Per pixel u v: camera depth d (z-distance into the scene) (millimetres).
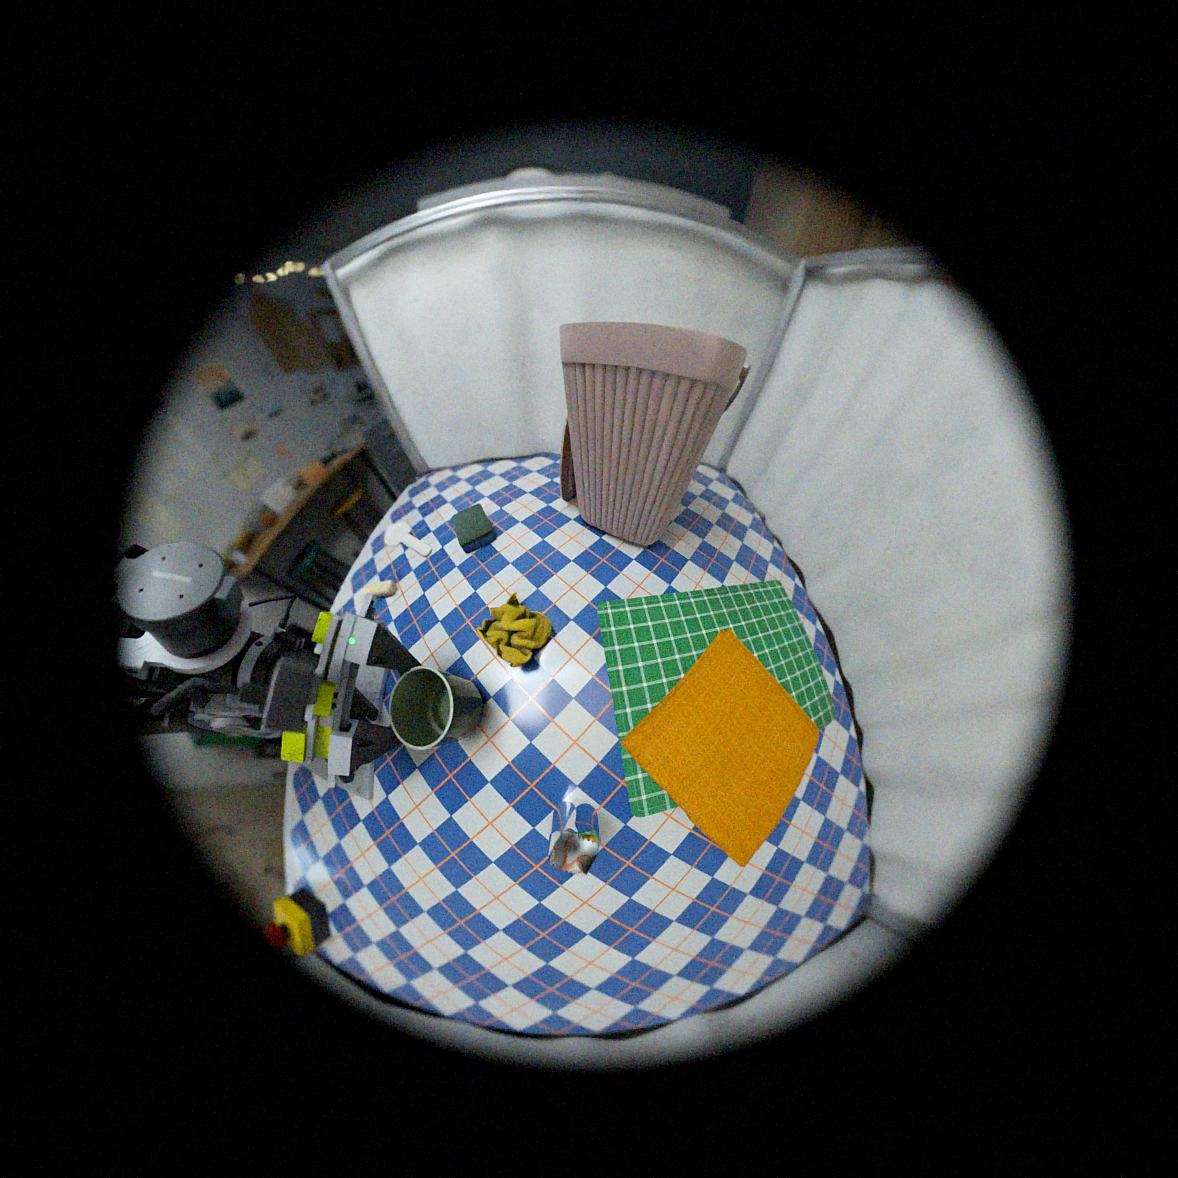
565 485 370
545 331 274
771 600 317
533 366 344
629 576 332
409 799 147
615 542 369
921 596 121
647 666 258
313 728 77
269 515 345
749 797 157
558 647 270
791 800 145
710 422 160
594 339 121
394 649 151
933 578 102
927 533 101
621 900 106
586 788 183
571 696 238
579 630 283
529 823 157
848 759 165
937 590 97
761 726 201
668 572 340
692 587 326
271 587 481
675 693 226
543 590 313
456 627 275
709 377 116
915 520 114
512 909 91
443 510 414
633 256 138
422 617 278
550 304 222
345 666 114
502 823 153
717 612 301
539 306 225
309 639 611
